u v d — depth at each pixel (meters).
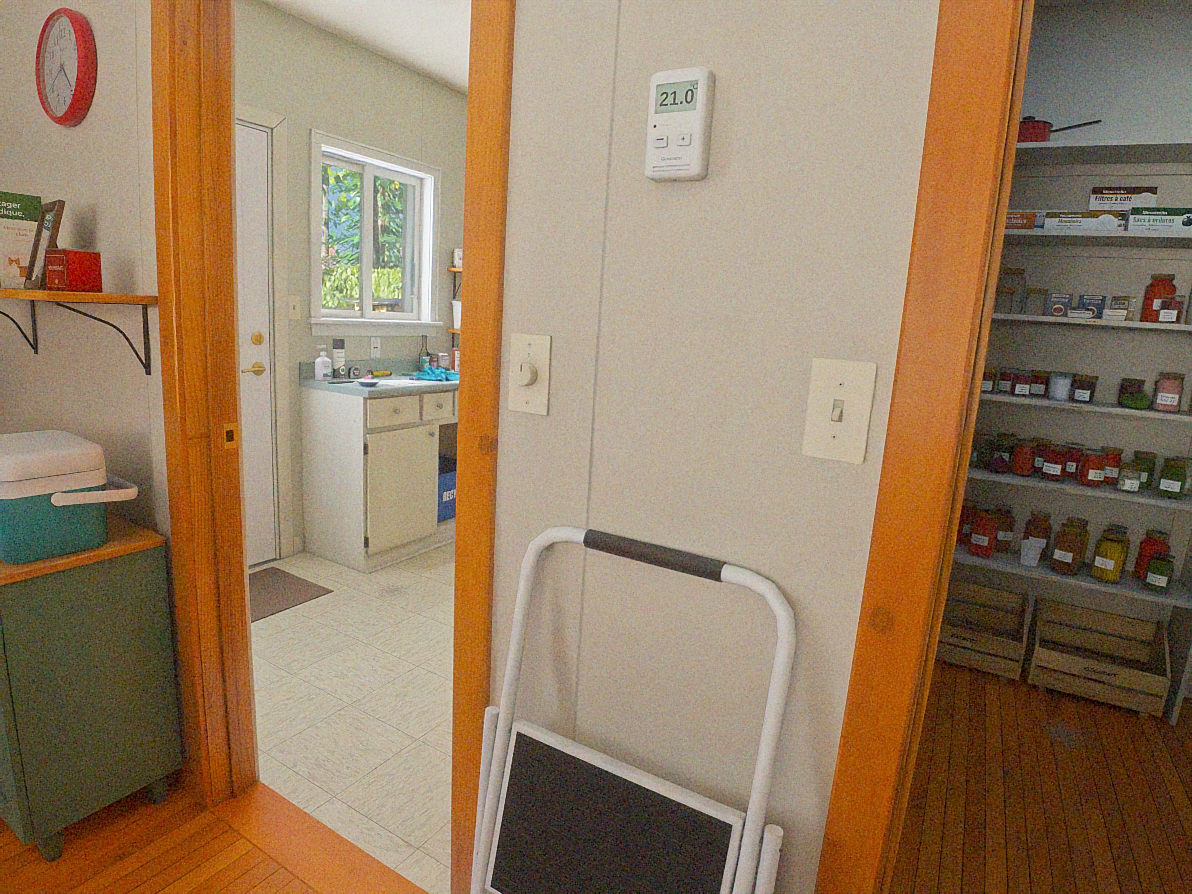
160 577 1.531
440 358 3.924
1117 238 2.186
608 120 0.839
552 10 0.859
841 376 0.730
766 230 0.757
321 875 1.451
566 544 0.956
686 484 0.848
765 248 0.760
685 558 0.837
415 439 3.309
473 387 0.987
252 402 3.022
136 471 1.594
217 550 1.537
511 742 0.957
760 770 0.775
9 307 1.893
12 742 1.301
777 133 0.736
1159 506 2.400
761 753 0.776
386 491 3.189
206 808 1.611
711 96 0.760
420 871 1.488
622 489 0.897
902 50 0.662
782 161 0.738
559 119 0.875
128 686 1.496
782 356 0.766
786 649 0.769
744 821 0.793
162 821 1.566
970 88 0.624
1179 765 2.002
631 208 0.839
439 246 3.910
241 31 2.709
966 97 0.626
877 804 0.757
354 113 3.260
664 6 0.783
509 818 0.943
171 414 1.442
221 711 1.609
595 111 0.847
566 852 0.895
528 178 0.911
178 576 1.519
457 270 3.951
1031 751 2.059
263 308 3.002
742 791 0.862
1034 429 2.581
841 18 0.687
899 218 0.685
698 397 0.825
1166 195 2.275
